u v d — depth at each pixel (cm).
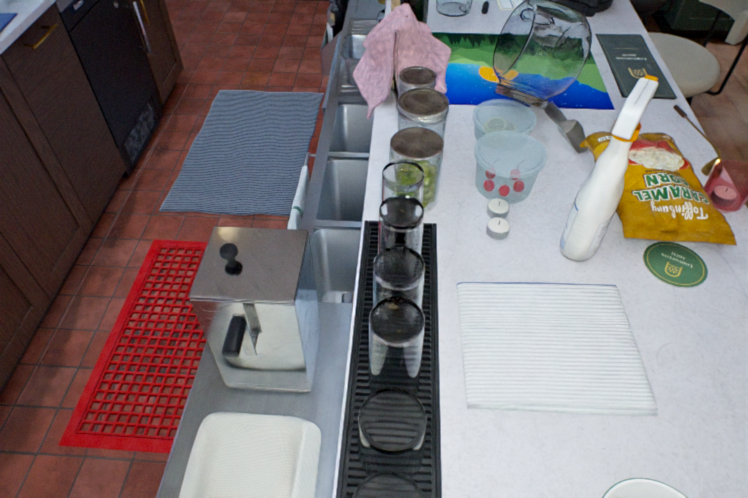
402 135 87.9
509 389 70.0
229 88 316.9
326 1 393.2
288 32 362.3
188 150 278.4
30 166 188.0
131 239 236.9
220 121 293.7
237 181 261.0
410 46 108.8
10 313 181.5
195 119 296.3
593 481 63.4
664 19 356.6
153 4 273.1
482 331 75.9
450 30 137.2
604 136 97.7
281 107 302.5
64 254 208.2
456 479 63.6
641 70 122.8
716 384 71.6
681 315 78.9
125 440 176.0
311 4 390.2
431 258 86.0
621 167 75.1
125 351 198.5
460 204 94.7
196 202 250.8
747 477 63.6
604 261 85.9
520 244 88.4
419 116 91.3
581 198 78.8
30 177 188.3
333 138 164.4
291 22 371.7
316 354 99.9
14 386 189.9
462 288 80.8
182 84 319.9
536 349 74.0
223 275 78.7
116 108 241.4
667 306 80.0
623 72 122.2
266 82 320.9
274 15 378.7
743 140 281.4
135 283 219.8
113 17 235.5
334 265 145.6
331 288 152.8
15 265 181.7
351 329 77.7
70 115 208.0
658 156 92.1
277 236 83.9
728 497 62.1
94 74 223.1
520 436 67.0
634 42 131.4
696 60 187.3
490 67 124.7
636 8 219.8
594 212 77.9
